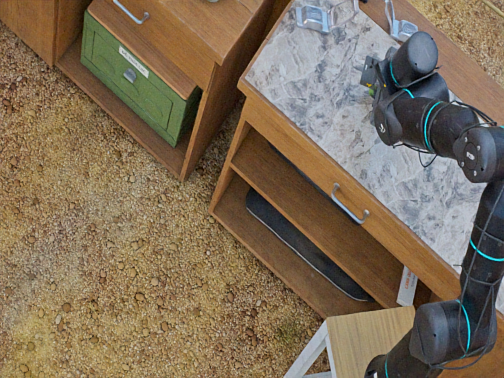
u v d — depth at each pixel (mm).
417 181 2256
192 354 2668
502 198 1697
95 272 2681
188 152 2714
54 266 2644
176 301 2729
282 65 2278
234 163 2576
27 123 2830
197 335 2701
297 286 2802
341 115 2269
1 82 2865
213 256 2843
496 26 3821
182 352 2660
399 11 2523
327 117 2251
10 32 2964
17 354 2485
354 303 2844
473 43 3718
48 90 2912
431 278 2285
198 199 2919
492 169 1629
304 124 2215
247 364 2713
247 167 2585
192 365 2652
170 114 2914
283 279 2805
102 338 2594
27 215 2688
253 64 2247
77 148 2852
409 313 2288
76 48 2927
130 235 2777
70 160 2823
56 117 2877
